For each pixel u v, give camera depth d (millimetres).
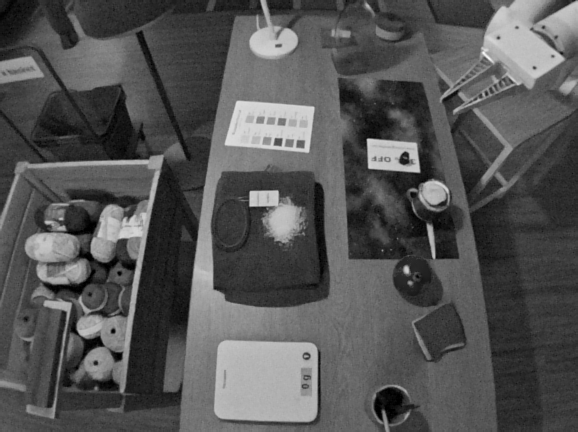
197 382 757
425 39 2379
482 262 1669
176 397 1119
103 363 927
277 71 1159
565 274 1631
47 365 511
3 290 957
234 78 1147
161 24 2466
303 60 1183
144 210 1057
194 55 2292
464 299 835
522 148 1971
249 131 1047
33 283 1106
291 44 1191
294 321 819
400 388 661
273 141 1031
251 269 805
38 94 2192
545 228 1745
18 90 2224
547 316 1542
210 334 804
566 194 1837
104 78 2225
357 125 1058
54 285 1150
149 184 1149
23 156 1959
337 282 858
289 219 849
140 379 866
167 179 1081
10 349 965
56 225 1030
